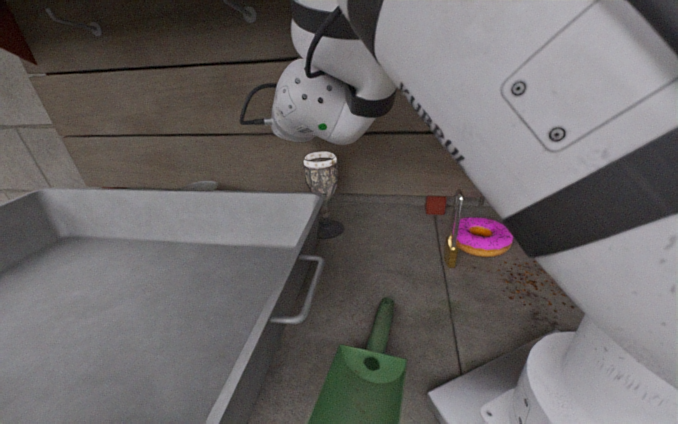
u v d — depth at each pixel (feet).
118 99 2.111
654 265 0.244
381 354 1.052
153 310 1.487
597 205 0.253
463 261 1.702
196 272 1.732
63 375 1.201
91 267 1.833
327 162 1.752
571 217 0.274
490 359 1.171
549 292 1.459
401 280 1.593
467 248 1.711
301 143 2.025
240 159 2.173
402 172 1.995
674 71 0.207
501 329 1.289
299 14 0.876
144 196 1.961
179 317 1.437
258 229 1.902
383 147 1.935
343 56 0.926
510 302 1.418
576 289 0.319
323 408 0.926
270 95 1.901
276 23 1.695
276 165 2.143
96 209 2.065
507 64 0.269
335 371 1.043
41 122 2.605
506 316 1.348
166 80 1.978
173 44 1.857
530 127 0.273
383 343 1.143
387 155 1.956
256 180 2.237
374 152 1.962
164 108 2.080
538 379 0.786
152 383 1.150
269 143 2.069
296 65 1.112
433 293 1.497
